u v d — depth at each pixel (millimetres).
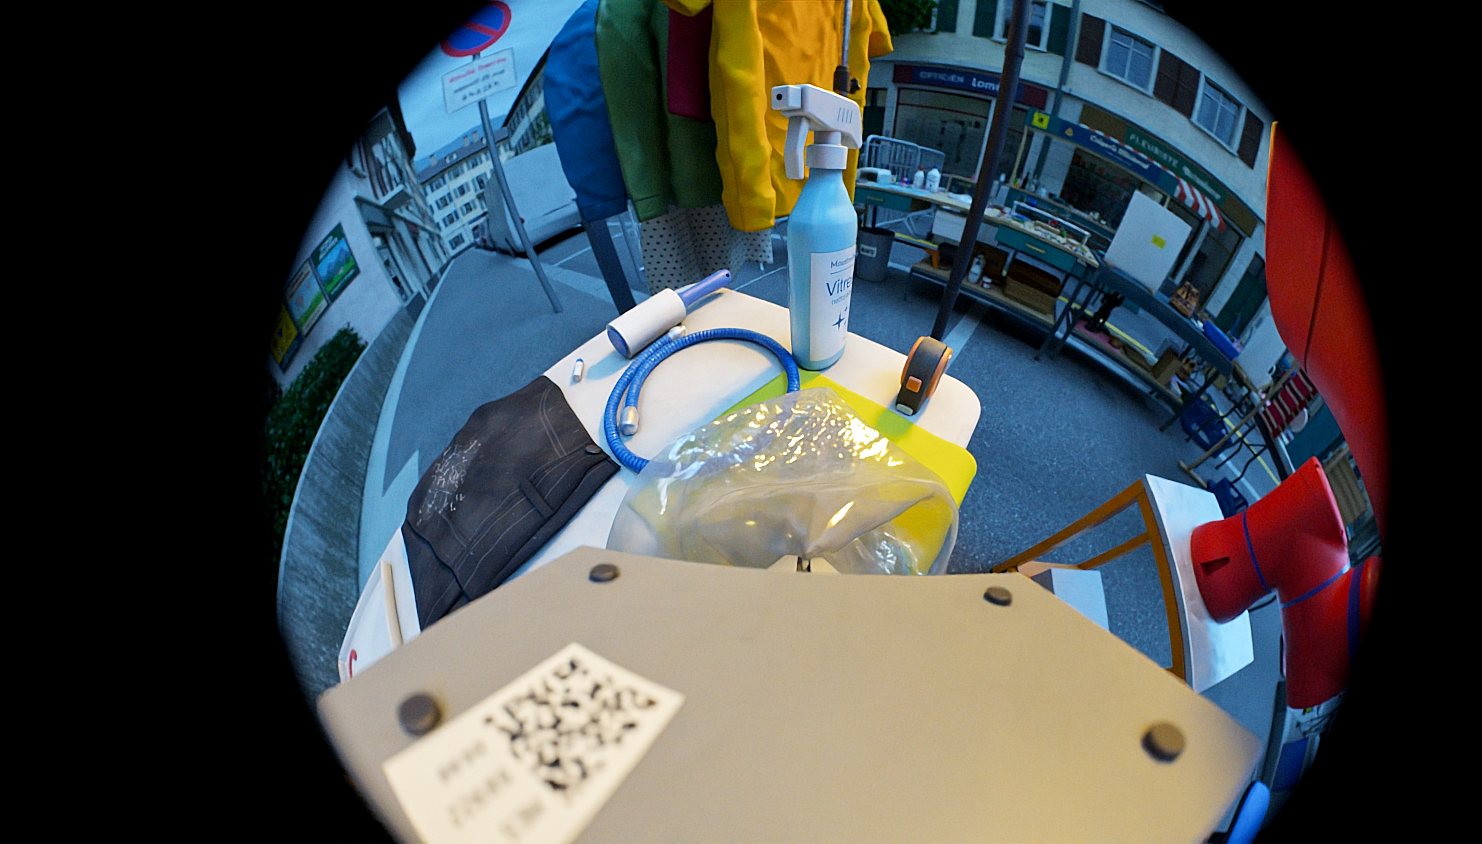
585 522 213
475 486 185
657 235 587
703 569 60
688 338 343
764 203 419
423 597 125
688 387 307
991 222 1728
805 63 279
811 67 292
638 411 285
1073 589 649
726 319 390
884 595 56
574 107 261
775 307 412
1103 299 1387
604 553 59
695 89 262
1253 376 764
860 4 191
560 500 206
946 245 1996
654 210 445
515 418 247
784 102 113
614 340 313
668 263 657
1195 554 285
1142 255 953
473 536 159
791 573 63
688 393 301
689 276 744
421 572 137
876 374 330
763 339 341
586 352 349
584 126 314
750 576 60
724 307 411
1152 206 727
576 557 54
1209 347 880
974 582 63
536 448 228
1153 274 970
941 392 319
